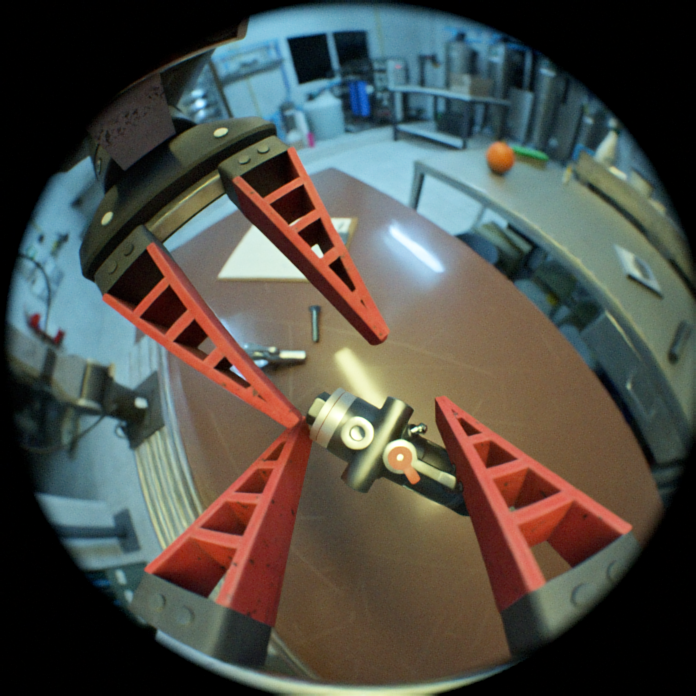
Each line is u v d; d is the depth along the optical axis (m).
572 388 0.311
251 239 0.582
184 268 0.594
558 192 0.478
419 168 0.598
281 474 0.062
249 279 0.509
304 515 0.293
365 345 0.400
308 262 0.068
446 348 0.378
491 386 0.340
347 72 1.920
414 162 0.596
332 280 0.068
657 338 0.244
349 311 0.073
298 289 0.475
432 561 0.241
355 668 0.154
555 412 0.302
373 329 0.070
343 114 2.738
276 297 0.474
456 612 0.193
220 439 0.357
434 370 0.365
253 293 0.490
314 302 0.454
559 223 0.406
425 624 0.190
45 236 0.860
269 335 0.435
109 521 0.845
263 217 0.067
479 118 2.537
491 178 0.511
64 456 1.096
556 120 1.332
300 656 0.170
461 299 0.416
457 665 0.132
